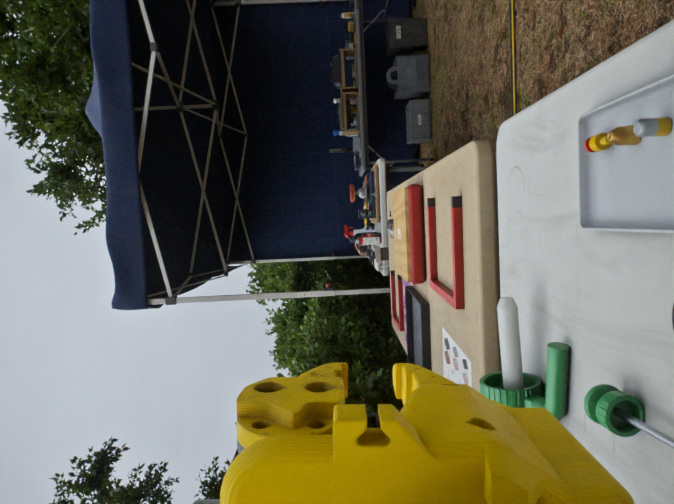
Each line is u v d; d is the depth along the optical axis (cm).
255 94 592.9
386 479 7.7
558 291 63.9
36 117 1629.1
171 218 467.6
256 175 597.9
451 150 442.3
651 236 44.5
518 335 69.3
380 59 591.9
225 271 452.7
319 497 7.8
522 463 7.8
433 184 142.1
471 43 364.8
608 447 53.6
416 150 597.6
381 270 323.7
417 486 7.8
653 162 43.3
